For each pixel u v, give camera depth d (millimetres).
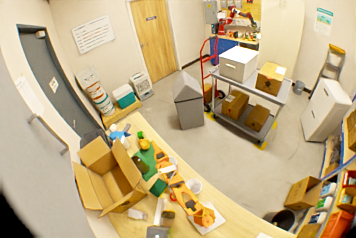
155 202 493
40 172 86
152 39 2653
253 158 1389
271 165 1243
